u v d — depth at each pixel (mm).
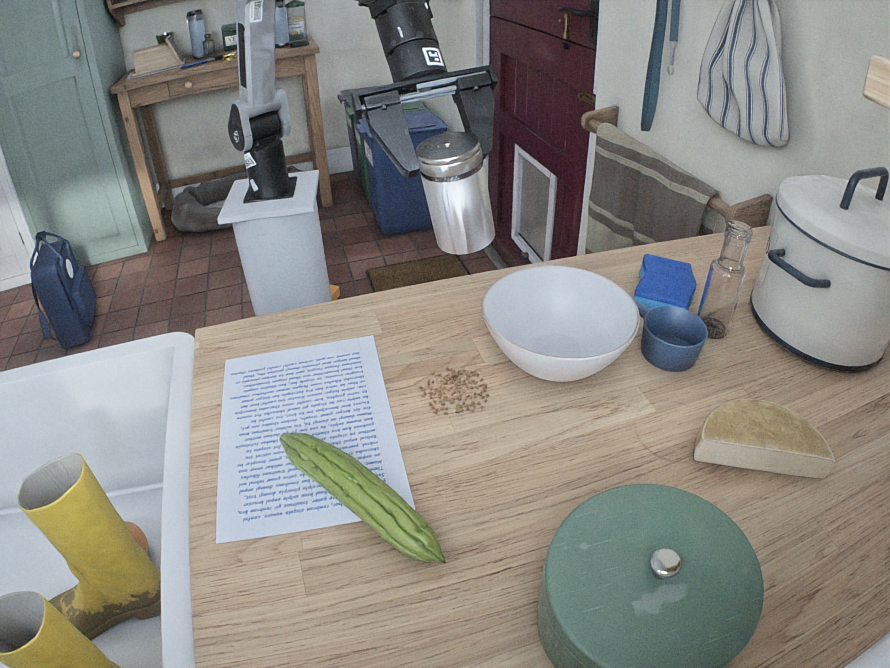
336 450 462
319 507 457
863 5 579
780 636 341
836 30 644
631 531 354
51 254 1930
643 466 481
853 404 521
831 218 497
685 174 1000
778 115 753
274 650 358
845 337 532
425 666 351
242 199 950
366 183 2827
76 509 464
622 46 1197
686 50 994
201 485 474
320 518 448
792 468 452
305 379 581
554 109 1730
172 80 2305
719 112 894
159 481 770
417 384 573
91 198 2416
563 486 469
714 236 807
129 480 752
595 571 333
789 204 538
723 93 869
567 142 1704
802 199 532
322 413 542
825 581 370
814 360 567
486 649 359
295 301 1028
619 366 585
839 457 467
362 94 530
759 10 714
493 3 1903
